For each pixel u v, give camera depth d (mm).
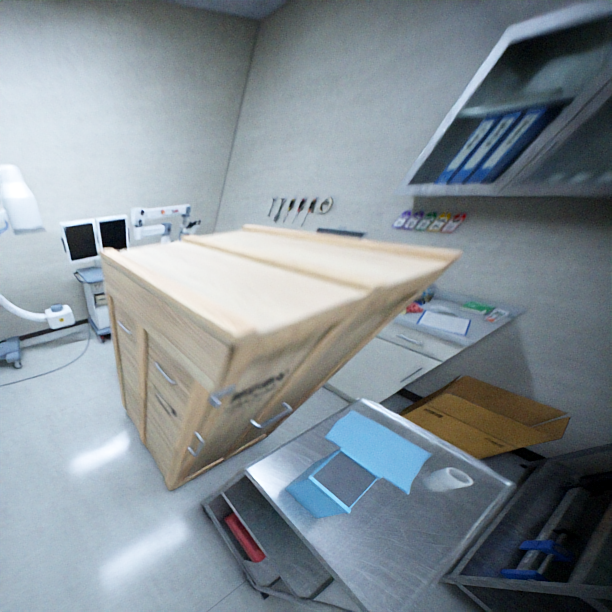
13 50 1519
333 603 1047
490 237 1327
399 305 747
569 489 1200
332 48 1624
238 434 1136
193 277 665
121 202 2440
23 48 1530
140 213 2221
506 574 980
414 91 1386
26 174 1964
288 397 1039
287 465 742
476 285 1426
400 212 1603
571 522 1066
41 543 1292
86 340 2962
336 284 562
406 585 516
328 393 2020
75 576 1174
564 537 1007
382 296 577
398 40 1375
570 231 1128
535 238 1211
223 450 1282
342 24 1546
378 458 738
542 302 1254
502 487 656
